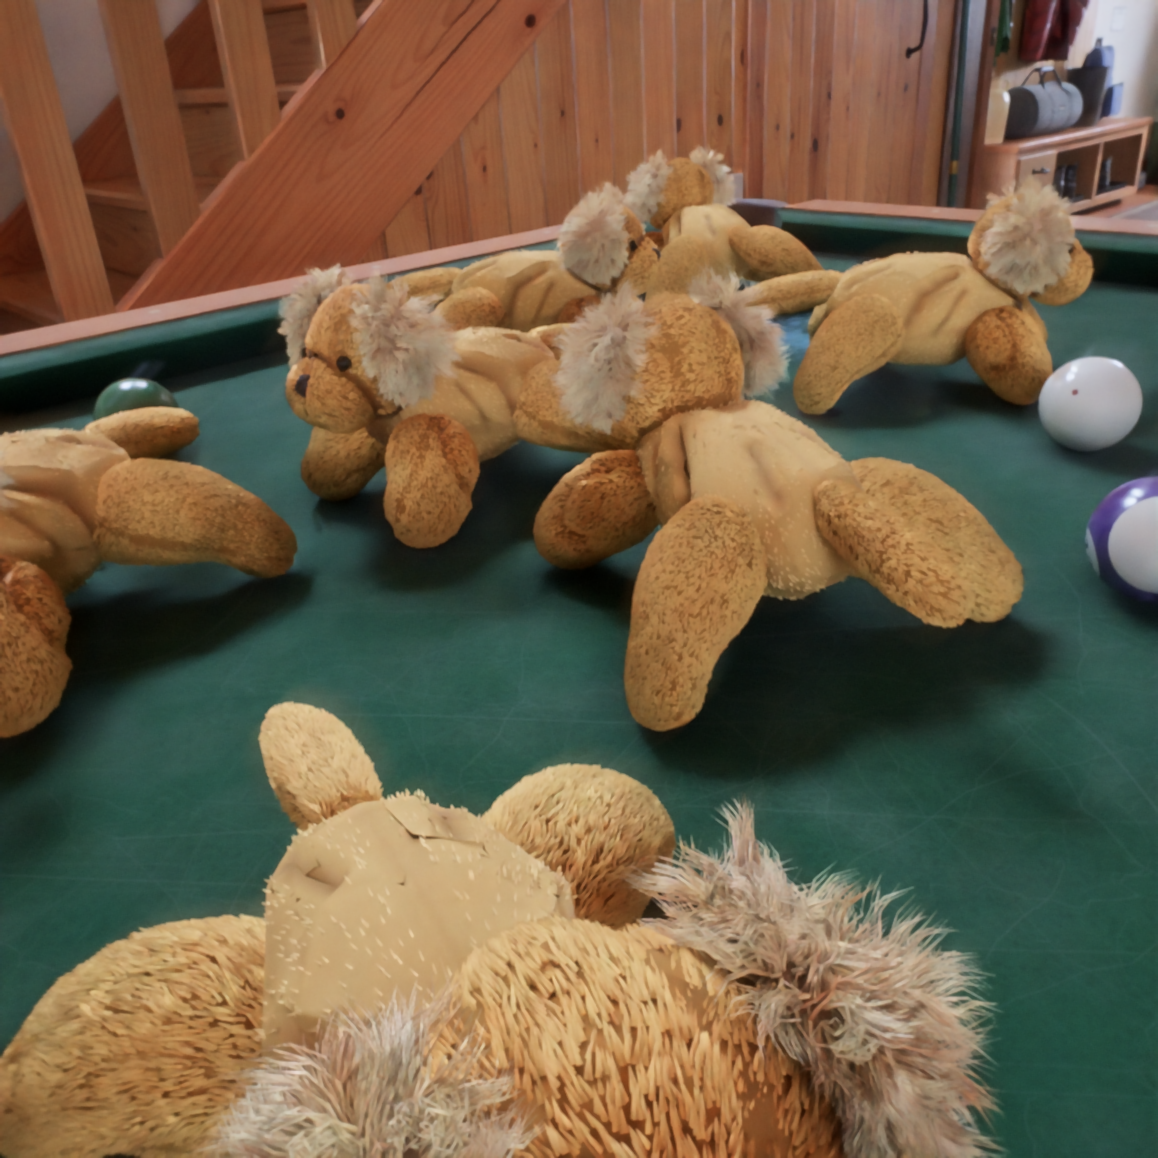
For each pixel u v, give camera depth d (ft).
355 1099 0.392
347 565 1.817
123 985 0.711
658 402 1.563
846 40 9.865
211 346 3.016
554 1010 0.423
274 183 6.524
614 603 1.637
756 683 1.411
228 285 6.518
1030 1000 0.929
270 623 1.643
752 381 1.642
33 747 1.374
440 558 1.821
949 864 1.086
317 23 6.433
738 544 1.320
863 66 10.158
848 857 1.103
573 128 8.054
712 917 0.542
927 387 2.525
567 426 2.000
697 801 1.199
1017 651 1.445
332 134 6.687
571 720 1.358
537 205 8.040
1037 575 1.639
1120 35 20.675
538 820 0.816
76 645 1.616
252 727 1.386
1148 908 1.017
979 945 0.988
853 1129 0.494
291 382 1.810
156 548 1.640
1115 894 1.035
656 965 0.463
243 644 1.588
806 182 10.094
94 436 1.671
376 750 1.324
